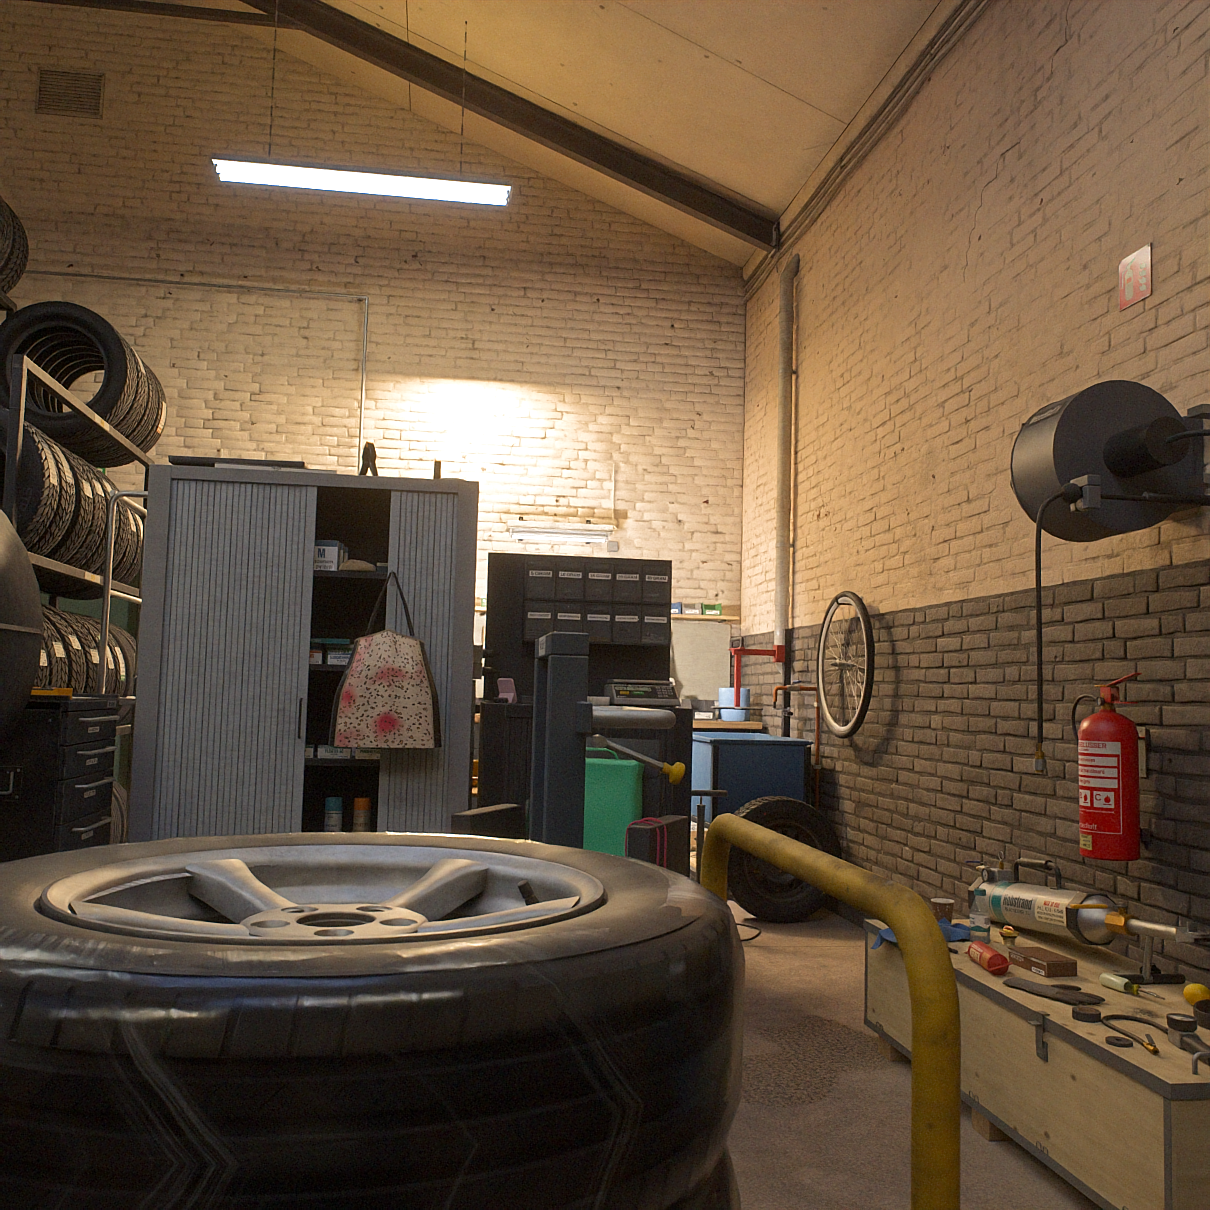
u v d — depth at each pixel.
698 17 5.432
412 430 7.331
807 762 5.705
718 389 7.651
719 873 1.196
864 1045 3.492
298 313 7.280
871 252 5.481
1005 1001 2.681
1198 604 3.040
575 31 5.926
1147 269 3.306
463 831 3.482
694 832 6.830
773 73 5.615
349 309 7.327
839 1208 2.371
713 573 7.554
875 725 5.207
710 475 7.601
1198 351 3.081
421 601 4.298
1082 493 2.855
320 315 7.297
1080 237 3.671
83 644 4.866
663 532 7.523
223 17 6.537
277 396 7.219
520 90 6.693
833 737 5.741
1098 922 2.979
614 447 7.517
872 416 5.388
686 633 7.478
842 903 5.535
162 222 7.192
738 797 5.673
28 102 7.126
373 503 4.679
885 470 5.201
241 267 7.245
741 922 5.340
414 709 4.089
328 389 7.271
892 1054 3.346
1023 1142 2.584
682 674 7.454
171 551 4.178
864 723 5.346
